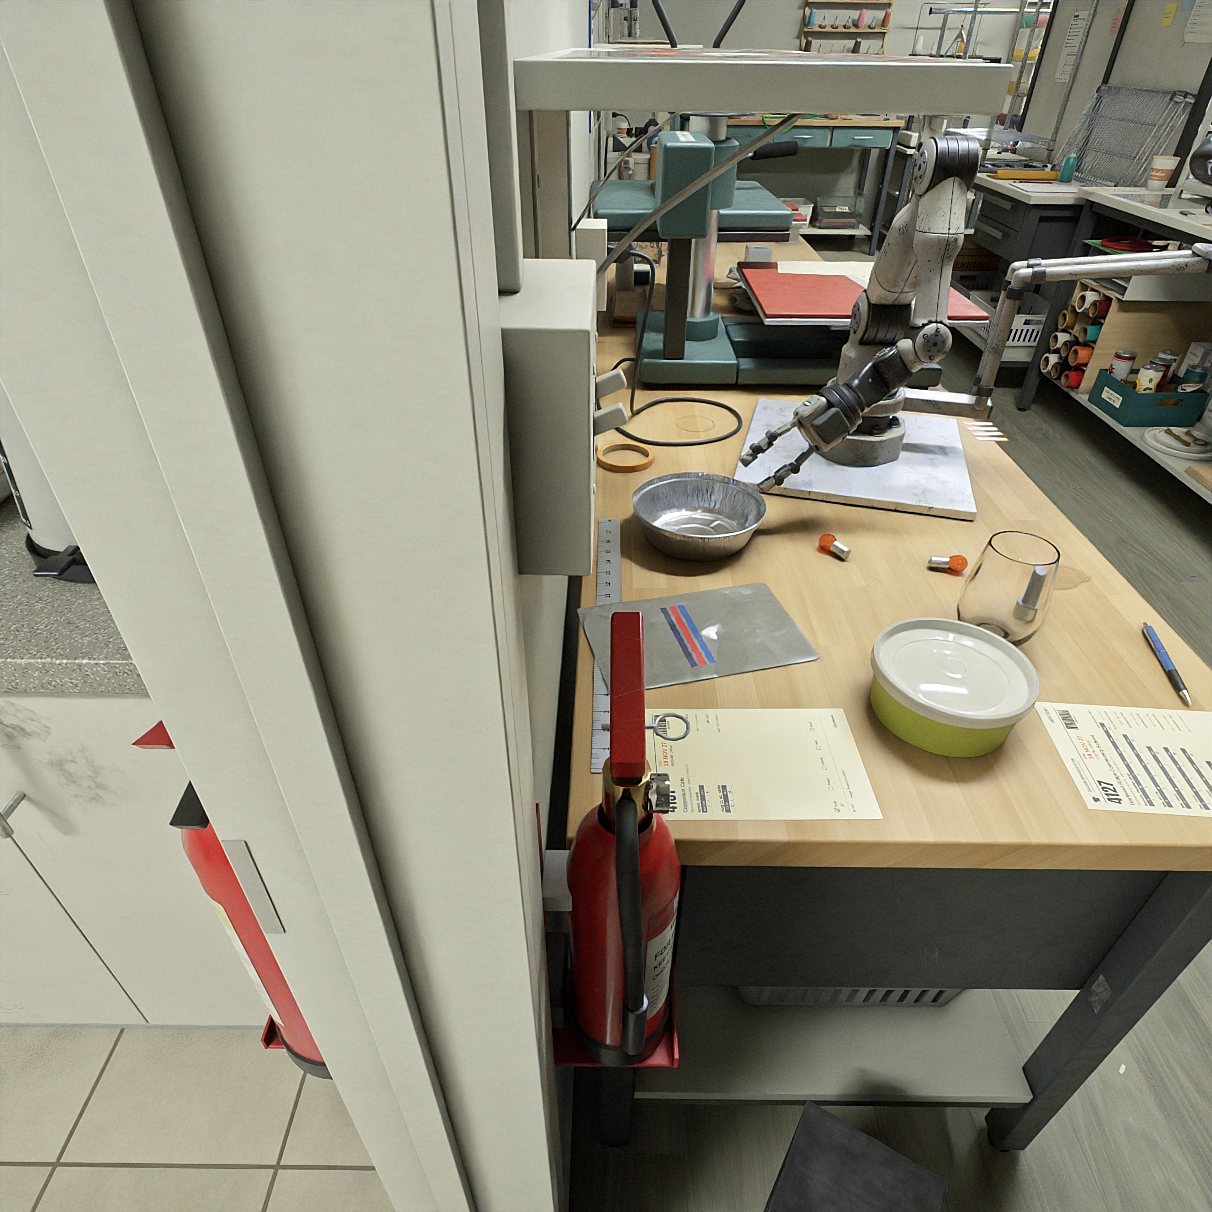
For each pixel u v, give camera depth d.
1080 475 2.995
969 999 1.148
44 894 0.952
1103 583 0.974
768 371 1.471
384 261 0.211
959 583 0.971
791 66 0.393
